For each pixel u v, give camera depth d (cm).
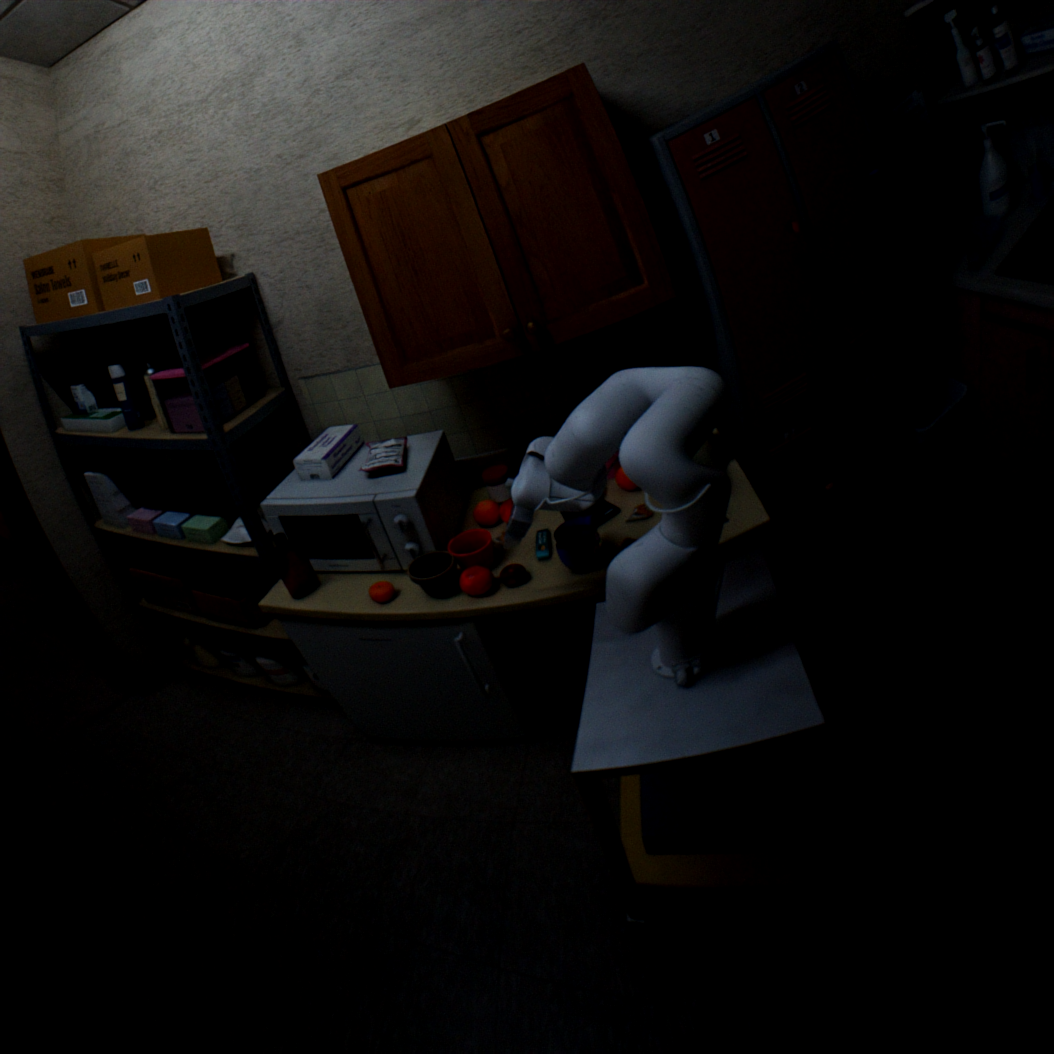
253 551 99.8
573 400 116.0
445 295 111.2
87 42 221.0
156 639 101.4
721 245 87.4
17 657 71.8
